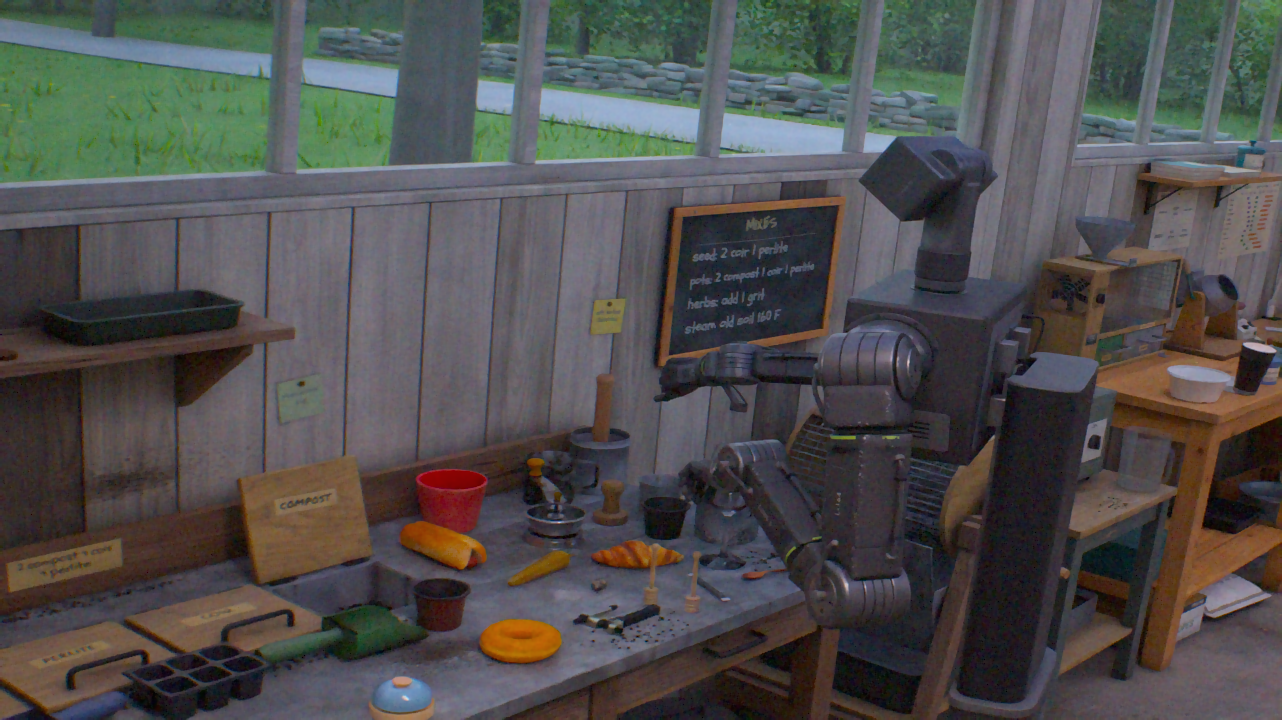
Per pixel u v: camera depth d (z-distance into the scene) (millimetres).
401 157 6262
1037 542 1889
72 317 1883
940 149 1861
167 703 1678
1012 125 3724
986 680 1947
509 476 2611
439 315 2441
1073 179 4051
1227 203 4940
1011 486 1875
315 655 1905
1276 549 4578
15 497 1917
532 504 2553
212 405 2136
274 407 2226
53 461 1951
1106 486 3708
